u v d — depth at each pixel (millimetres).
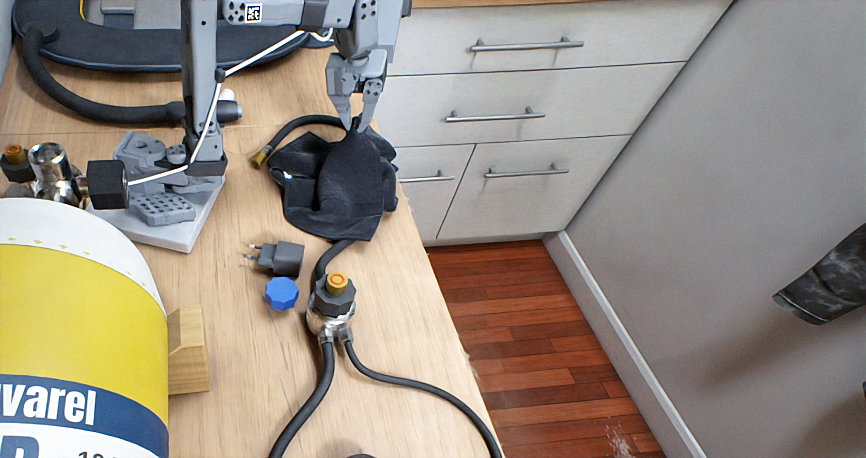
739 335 1222
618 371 1569
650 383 1460
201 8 458
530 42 1190
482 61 1211
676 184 1347
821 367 1076
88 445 285
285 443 486
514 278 1770
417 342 571
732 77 1201
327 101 824
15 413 272
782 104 1109
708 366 1301
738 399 1238
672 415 1403
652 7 1168
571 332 1651
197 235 641
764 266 1159
